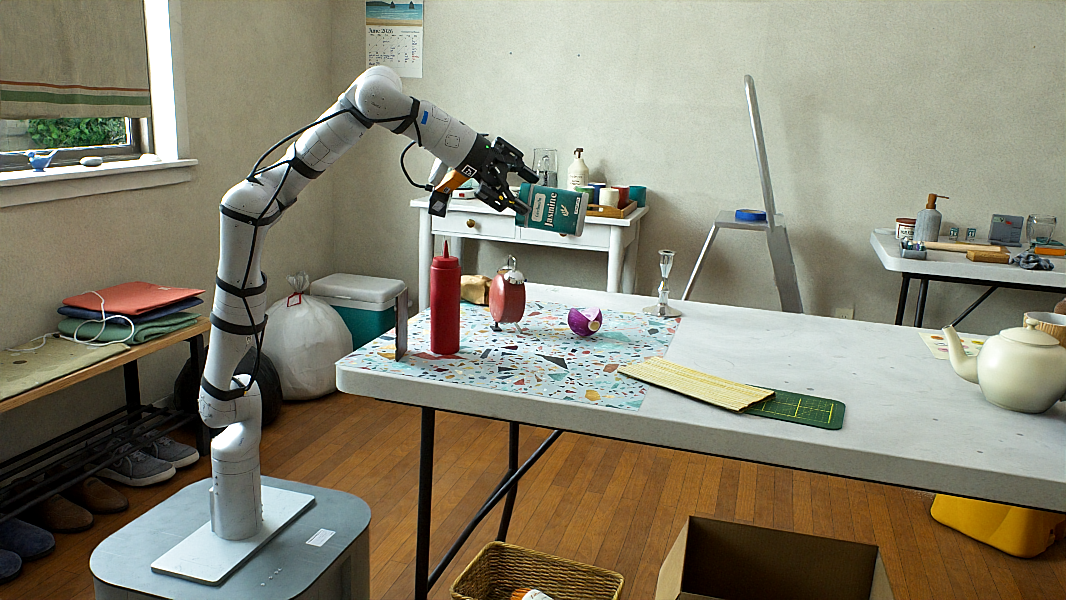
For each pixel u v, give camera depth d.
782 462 1.203
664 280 1.819
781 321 1.816
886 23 3.029
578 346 1.571
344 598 1.711
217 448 1.598
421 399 1.362
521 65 3.471
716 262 3.420
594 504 2.471
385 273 3.898
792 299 2.906
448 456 2.744
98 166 2.546
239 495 1.619
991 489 1.124
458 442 2.855
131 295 2.493
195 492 1.839
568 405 1.285
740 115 3.256
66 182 2.398
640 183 3.437
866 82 3.094
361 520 1.754
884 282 3.241
